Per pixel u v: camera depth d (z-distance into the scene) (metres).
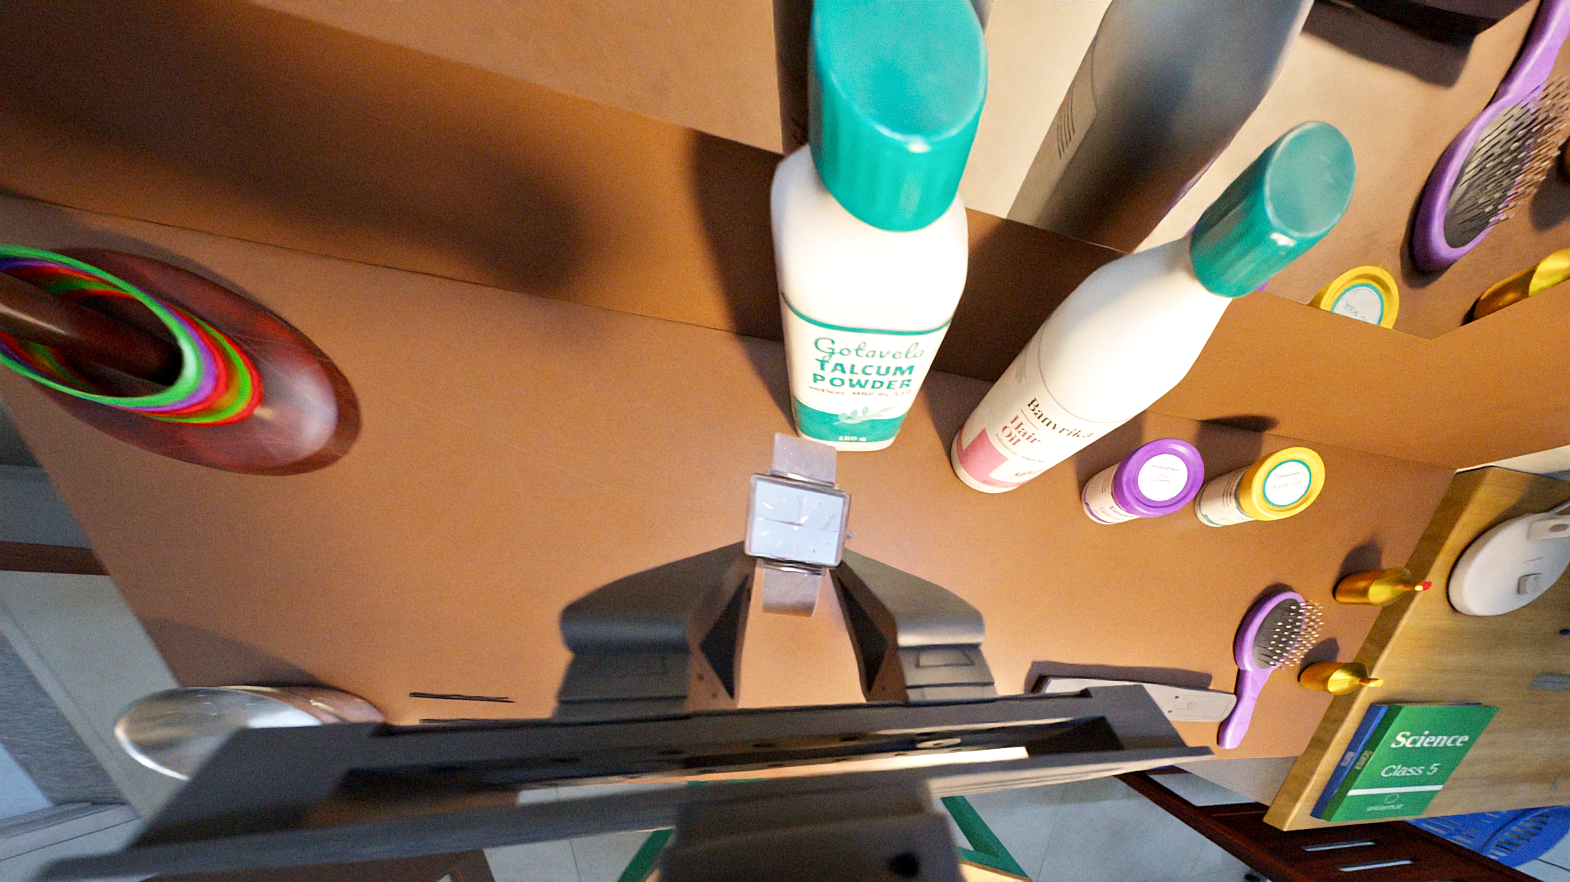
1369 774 0.457
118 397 0.168
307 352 0.176
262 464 0.186
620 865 1.158
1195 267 0.108
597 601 0.066
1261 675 0.364
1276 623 0.329
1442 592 0.399
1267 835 0.644
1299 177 0.091
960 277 0.123
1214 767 0.601
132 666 0.773
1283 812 0.504
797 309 0.129
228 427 0.177
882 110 0.081
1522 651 0.460
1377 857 0.607
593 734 0.058
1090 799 1.443
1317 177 0.092
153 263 0.157
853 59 0.077
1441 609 0.408
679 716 0.063
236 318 0.166
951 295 0.126
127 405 0.157
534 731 0.057
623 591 0.071
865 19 0.076
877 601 0.083
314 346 0.181
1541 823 1.317
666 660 0.067
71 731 0.792
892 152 0.085
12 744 0.781
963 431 0.225
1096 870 1.606
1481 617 0.424
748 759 0.083
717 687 0.087
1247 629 0.344
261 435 0.180
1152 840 1.604
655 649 0.067
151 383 0.168
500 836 0.053
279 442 0.182
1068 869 1.569
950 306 0.131
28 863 0.748
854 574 0.098
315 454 0.190
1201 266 0.107
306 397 0.179
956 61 0.080
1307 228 0.095
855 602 0.118
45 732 0.785
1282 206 0.093
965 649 0.082
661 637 0.065
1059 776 0.074
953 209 0.111
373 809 0.053
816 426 0.205
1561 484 0.376
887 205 0.096
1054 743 0.095
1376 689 0.435
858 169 0.089
